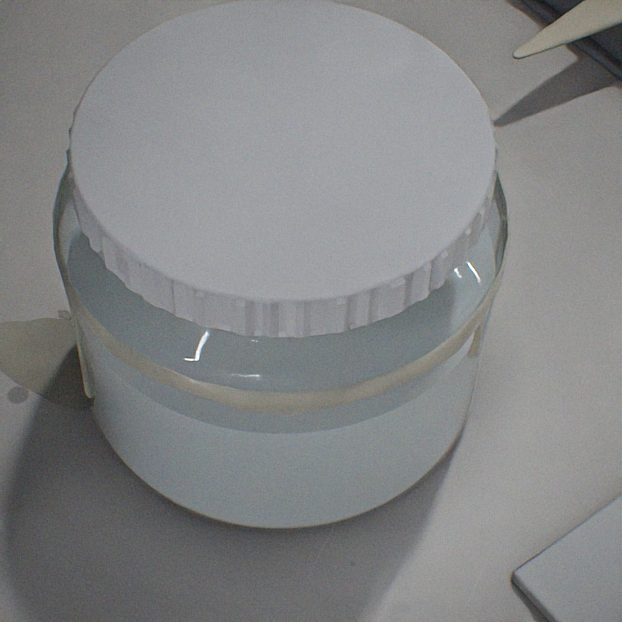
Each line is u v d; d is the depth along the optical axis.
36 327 0.448
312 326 0.334
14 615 0.386
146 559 0.398
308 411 0.350
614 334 0.454
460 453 0.423
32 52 0.530
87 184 0.344
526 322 0.456
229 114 0.361
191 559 0.399
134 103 0.363
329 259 0.332
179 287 0.329
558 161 0.502
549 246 0.476
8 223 0.476
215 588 0.393
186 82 0.368
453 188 0.347
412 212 0.342
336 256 0.332
